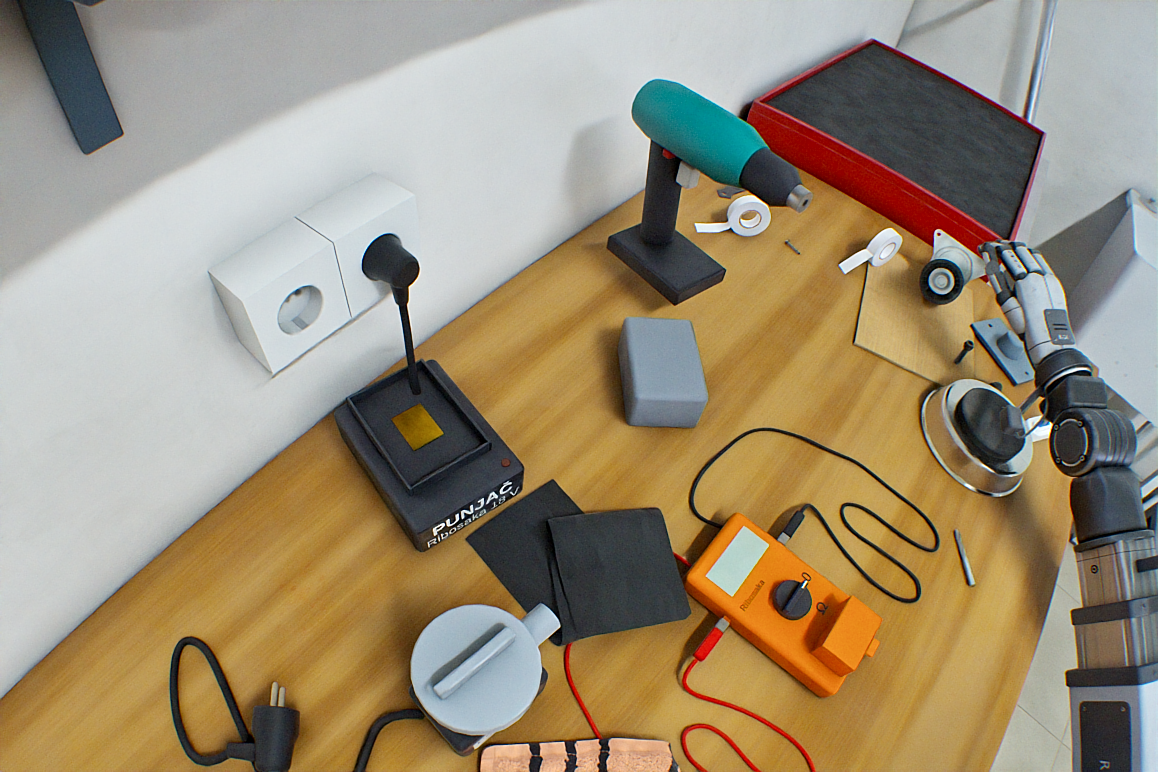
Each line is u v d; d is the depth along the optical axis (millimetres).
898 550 535
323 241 404
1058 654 1355
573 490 559
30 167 250
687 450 585
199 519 538
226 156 344
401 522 512
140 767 414
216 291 407
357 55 365
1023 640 485
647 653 483
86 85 239
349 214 421
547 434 589
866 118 883
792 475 574
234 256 397
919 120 911
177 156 318
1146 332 1033
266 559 514
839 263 750
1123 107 1043
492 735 447
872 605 506
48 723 423
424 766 433
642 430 595
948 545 538
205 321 415
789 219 794
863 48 1096
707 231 764
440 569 516
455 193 540
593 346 649
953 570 524
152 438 438
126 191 306
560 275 705
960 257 682
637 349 581
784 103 878
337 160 416
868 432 605
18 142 237
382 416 539
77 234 297
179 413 447
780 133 860
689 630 494
